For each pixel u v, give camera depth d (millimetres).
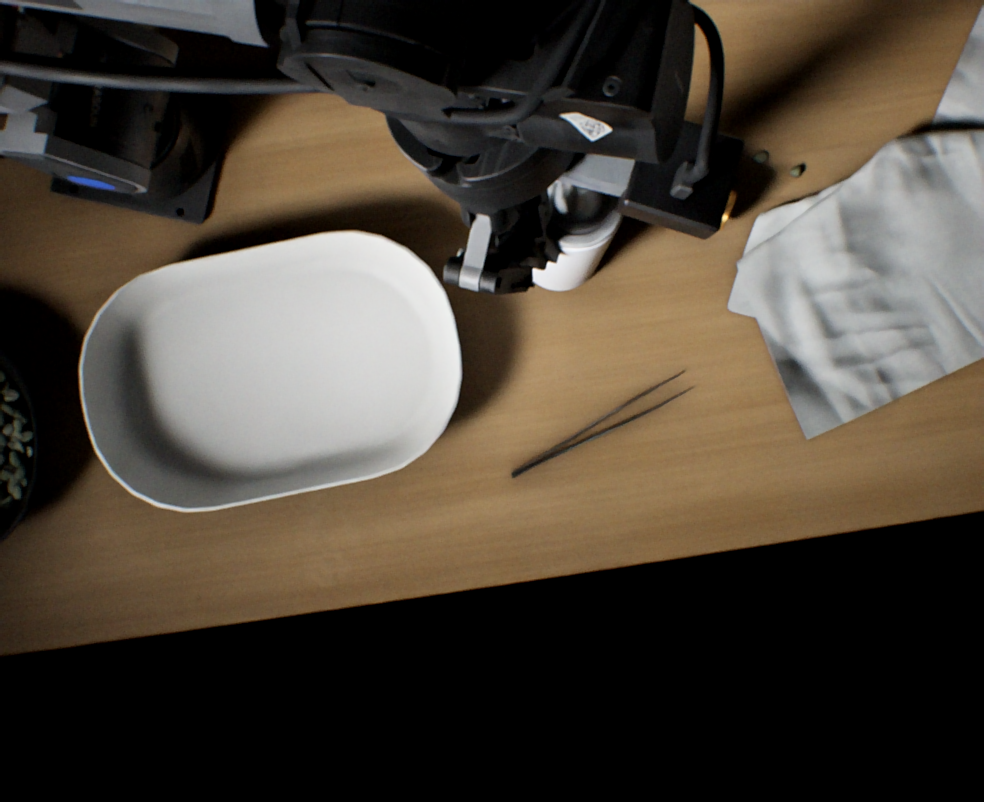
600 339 884
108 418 867
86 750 1750
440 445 882
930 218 880
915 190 877
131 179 749
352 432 880
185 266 853
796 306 878
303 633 1754
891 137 888
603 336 884
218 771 1748
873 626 1752
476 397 883
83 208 888
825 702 1749
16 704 1752
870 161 868
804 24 891
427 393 879
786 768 1746
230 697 1752
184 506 848
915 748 1746
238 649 1754
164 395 881
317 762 1748
